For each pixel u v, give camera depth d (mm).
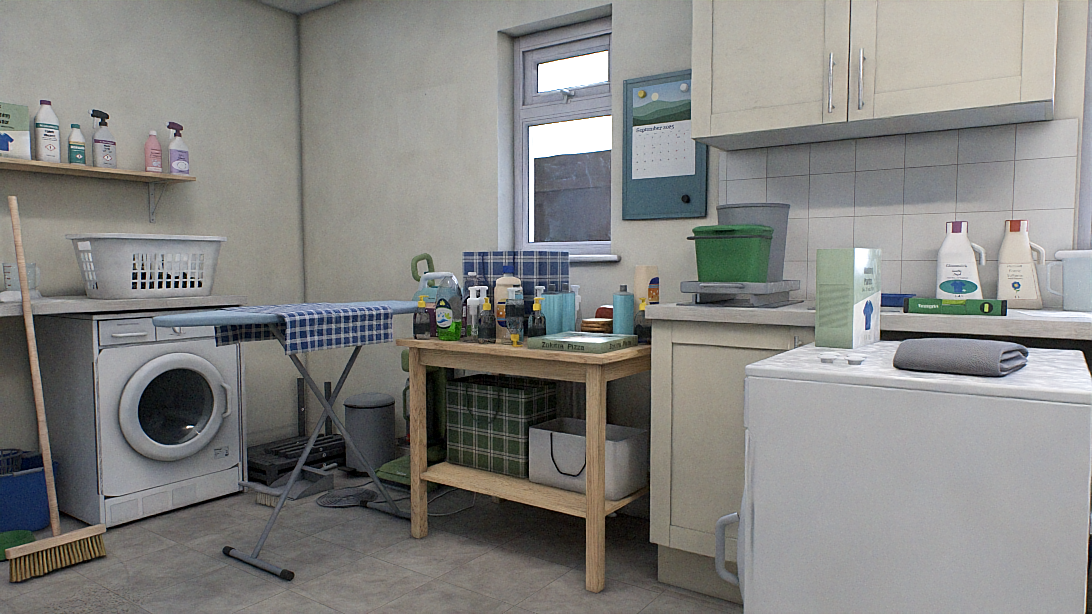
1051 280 2117
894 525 1231
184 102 3557
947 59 1978
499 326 2690
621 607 2173
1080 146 2069
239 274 3832
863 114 2101
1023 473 1119
